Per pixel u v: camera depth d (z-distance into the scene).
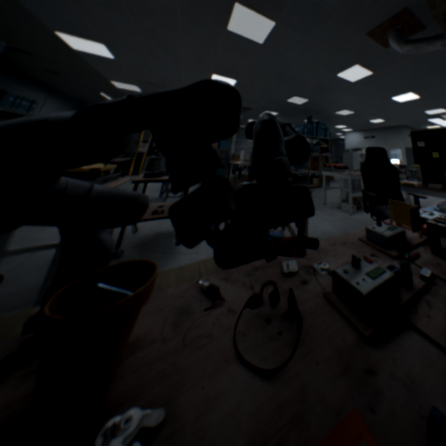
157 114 0.271
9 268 1.543
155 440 0.216
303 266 0.566
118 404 0.244
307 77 3.952
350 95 4.976
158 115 0.271
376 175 2.375
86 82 4.828
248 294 0.444
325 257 0.622
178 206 0.248
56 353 0.235
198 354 0.309
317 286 0.482
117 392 0.256
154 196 4.101
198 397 0.255
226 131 0.358
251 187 0.349
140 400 0.249
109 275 0.344
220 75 4.035
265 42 2.773
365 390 0.270
